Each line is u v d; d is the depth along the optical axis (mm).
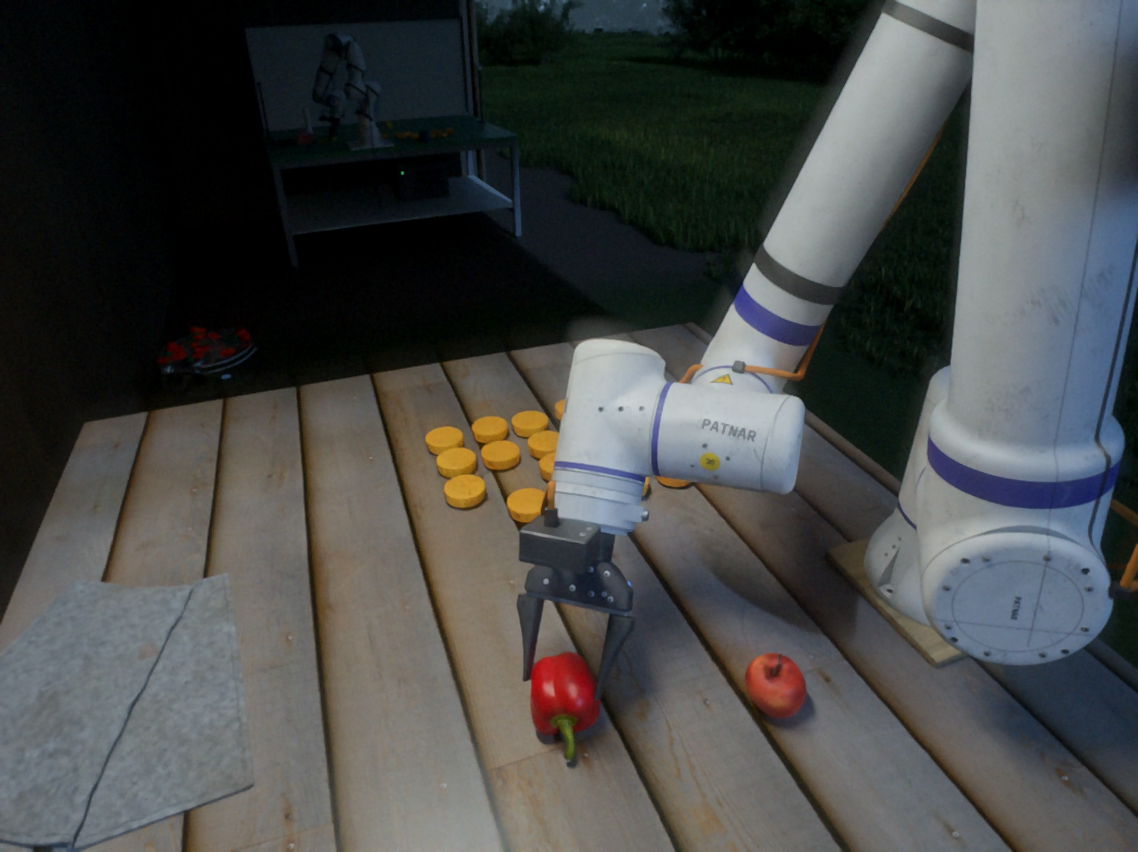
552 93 13701
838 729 756
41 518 1827
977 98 511
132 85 4484
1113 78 438
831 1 14490
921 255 4823
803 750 735
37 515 1805
